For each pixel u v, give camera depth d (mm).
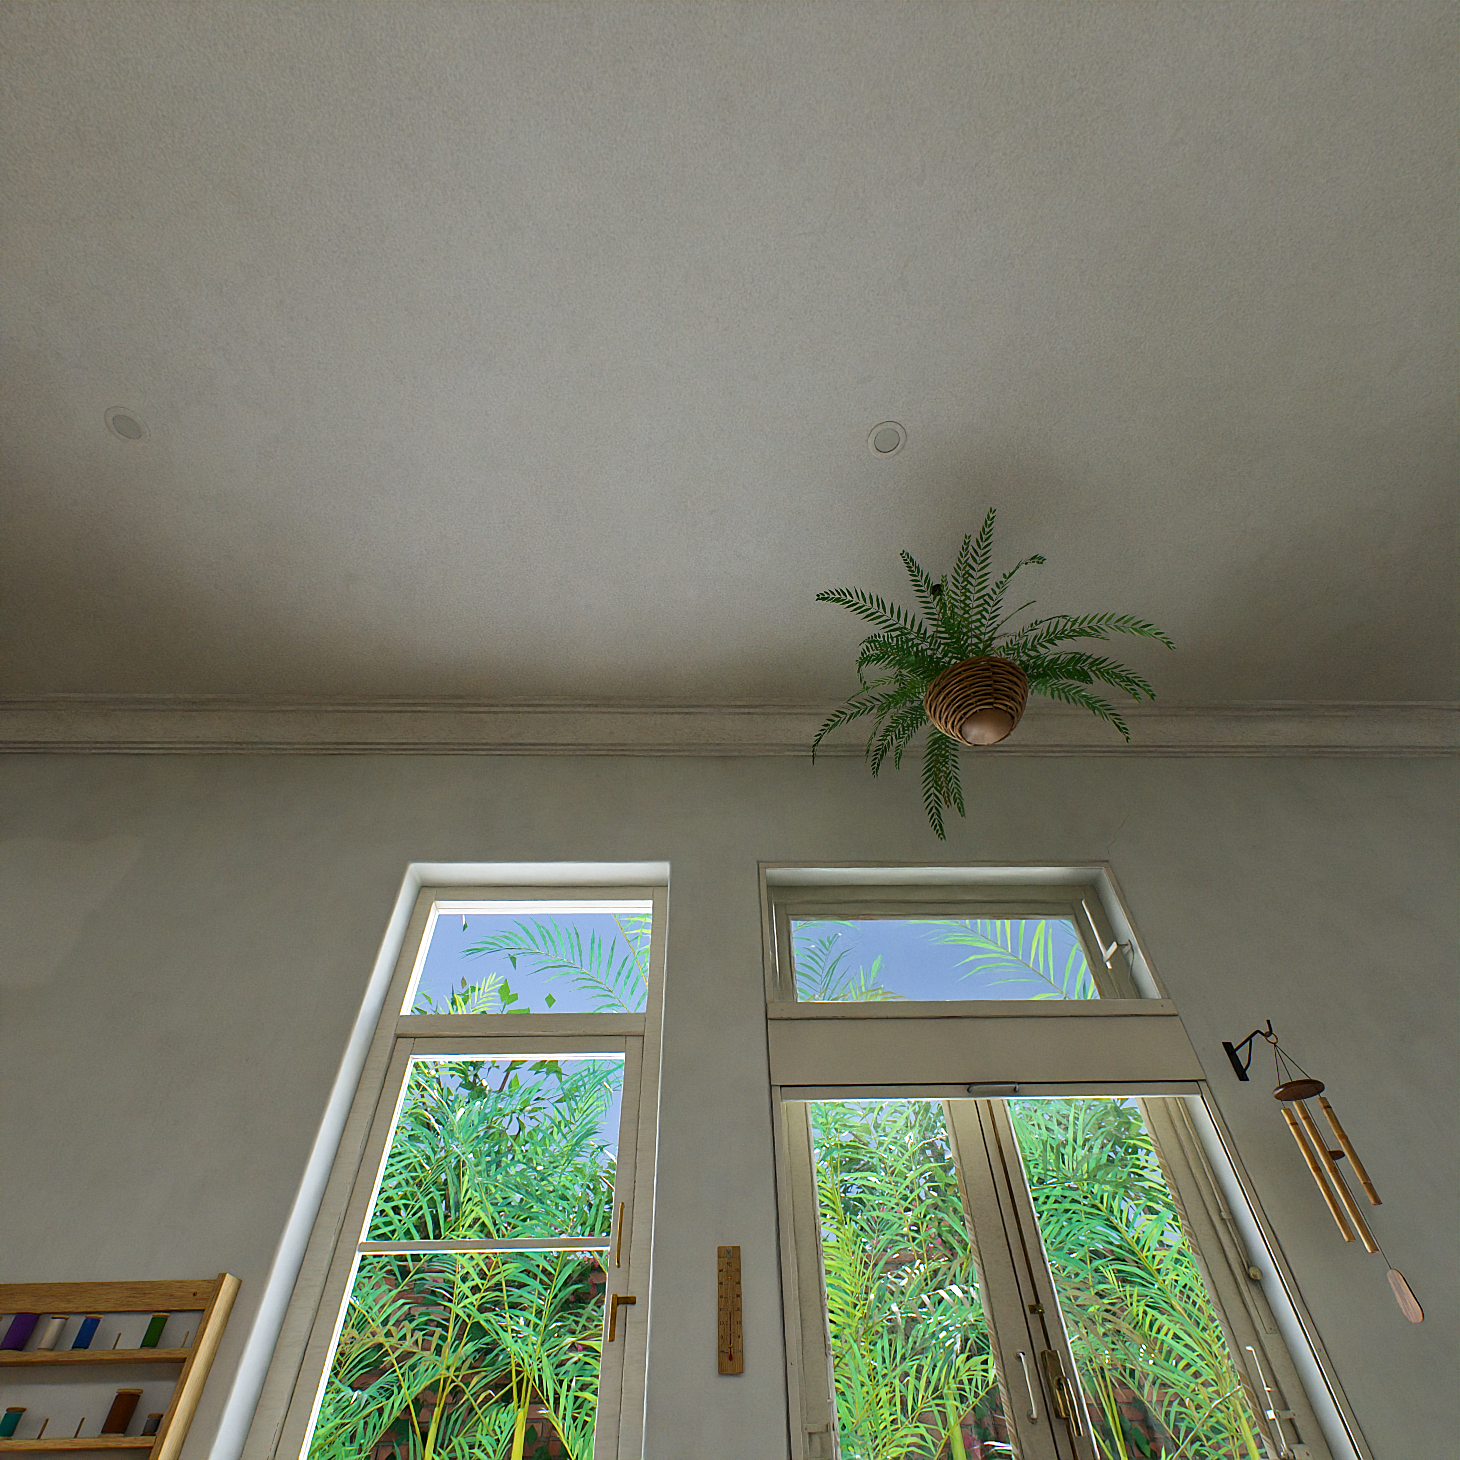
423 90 1557
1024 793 2662
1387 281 1844
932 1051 2007
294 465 2102
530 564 2338
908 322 1884
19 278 1774
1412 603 2516
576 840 2465
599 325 1872
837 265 1794
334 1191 1862
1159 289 1845
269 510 2194
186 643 2517
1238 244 1782
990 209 1723
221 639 2508
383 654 2567
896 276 1813
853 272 1805
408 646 2546
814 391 1995
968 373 1972
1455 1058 2041
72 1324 1567
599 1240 1833
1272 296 1861
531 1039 2159
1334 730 2851
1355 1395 1545
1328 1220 1764
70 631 2472
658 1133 1857
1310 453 2145
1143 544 2338
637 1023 2178
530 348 1906
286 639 2514
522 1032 2153
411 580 2368
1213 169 1680
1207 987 2166
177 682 2632
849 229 1744
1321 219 1751
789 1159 1941
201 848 2402
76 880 2307
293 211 1696
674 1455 1454
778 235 1749
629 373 1953
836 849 2469
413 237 1735
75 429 2020
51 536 2235
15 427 2013
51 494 2145
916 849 2478
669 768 2698
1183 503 2244
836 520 2257
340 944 2183
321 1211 1831
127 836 2426
